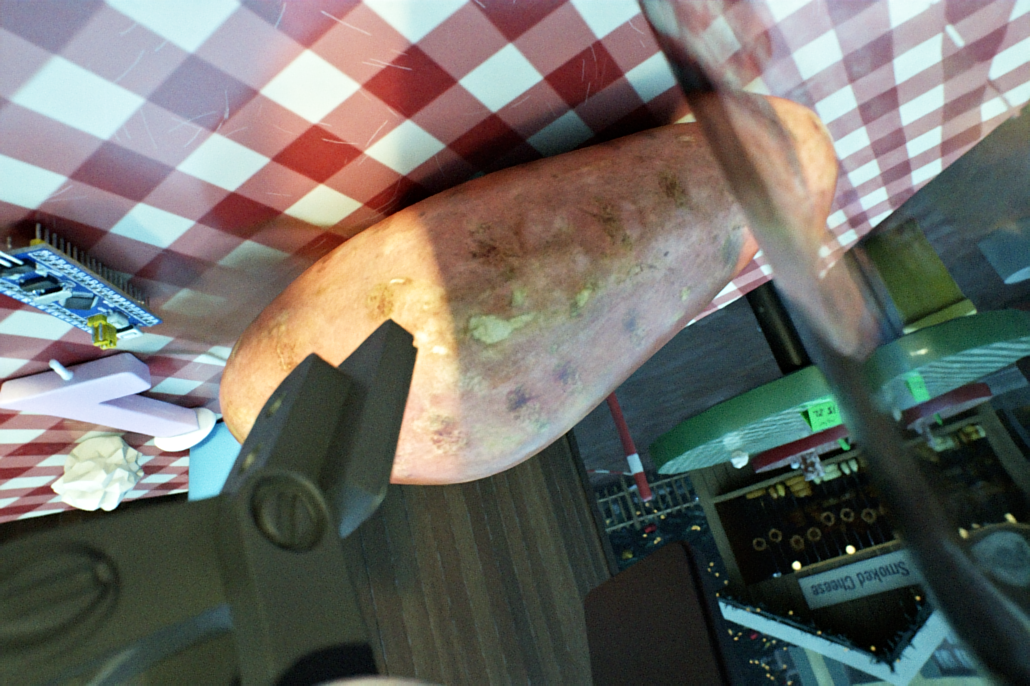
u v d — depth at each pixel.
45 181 0.153
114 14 0.121
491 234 0.165
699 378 5.600
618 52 0.170
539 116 0.185
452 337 0.157
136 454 0.312
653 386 5.370
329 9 0.133
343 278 0.173
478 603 2.289
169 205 0.173
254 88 0.146
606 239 0.166
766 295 1.344
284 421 0.084
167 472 0.388
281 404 0.092
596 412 5.679
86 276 0.174
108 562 0.055
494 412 0.168
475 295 0.159
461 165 0.195
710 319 4.048
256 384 0.178
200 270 0.205
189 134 0.153
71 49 0.125
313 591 0.064
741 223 0.178
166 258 0.194
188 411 0.293
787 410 0.987
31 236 0.169
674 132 0.183
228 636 0.076
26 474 0.324
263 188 0.179
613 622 0.138
